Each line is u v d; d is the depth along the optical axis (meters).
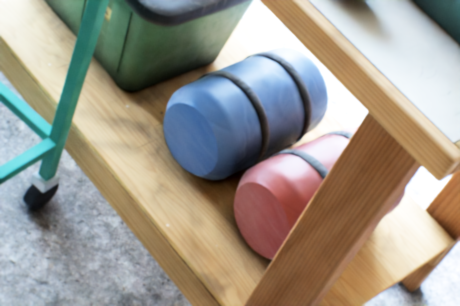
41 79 1.830
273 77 1.764
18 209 1.868
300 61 1.824
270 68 1.779
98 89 1.862
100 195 1.954
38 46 1.882
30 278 1.779
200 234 1.716
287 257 1.409
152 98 1.894
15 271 1.779
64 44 1.909
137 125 1.835
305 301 1.414
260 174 1.642
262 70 1.768
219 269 1.681
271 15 2.515
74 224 1.888
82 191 1.946
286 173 1.623
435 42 1.191
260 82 1.743
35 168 1.944
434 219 1.939
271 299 1.472
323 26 1.137
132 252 1.890
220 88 1.702
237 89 1.711
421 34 1.192
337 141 1.726
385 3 1.209
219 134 1.672
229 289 1.660
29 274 1.784
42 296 1.764
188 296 1.709
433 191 2.288
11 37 1.874
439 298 2.078
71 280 1.805
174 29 1.767
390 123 1.109
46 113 1.846
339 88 2.417
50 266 1.809
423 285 2.086
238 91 1.709
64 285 1.793
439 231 1.920
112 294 1.814
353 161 1.244
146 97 1.891
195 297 1.693
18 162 1.685
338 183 1.278
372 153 1.215
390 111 1.103
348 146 1.242
